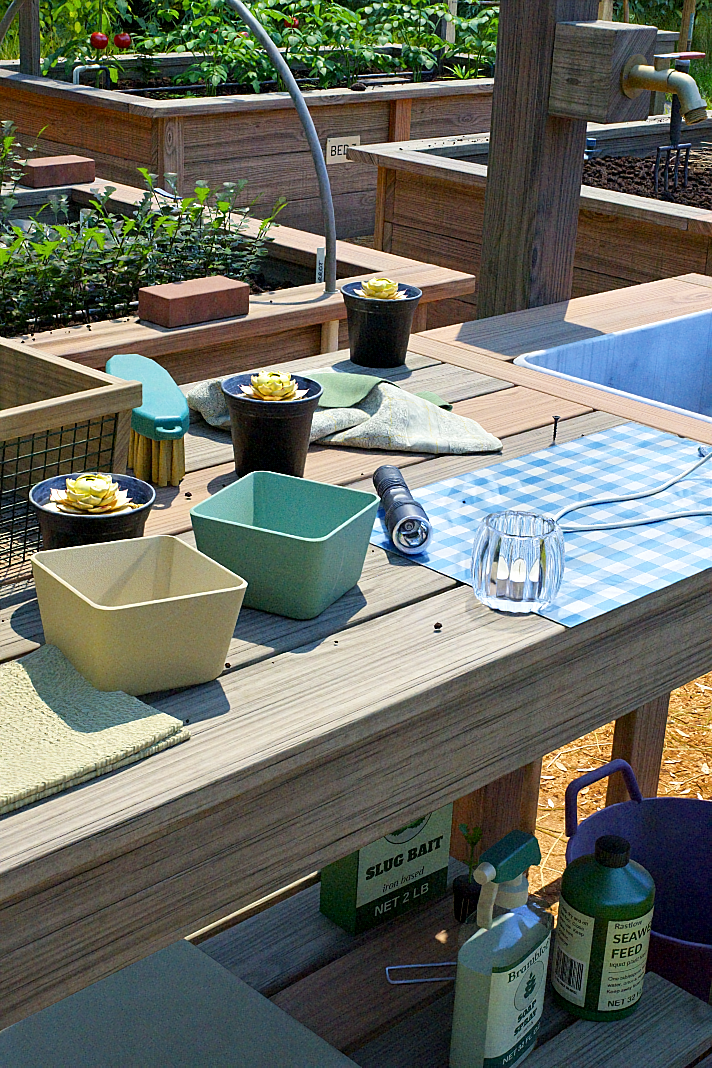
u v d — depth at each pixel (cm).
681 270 435.7
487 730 116.6
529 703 119.4
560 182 205.3
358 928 177.6
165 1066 153.3
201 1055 154.1
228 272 335.7
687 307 212.5
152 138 581.6
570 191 207.3
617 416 167.0
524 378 178.2
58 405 120.1
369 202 664.1
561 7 195.6
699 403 215.0
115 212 406.9
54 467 132.9
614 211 435.7
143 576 112.6
